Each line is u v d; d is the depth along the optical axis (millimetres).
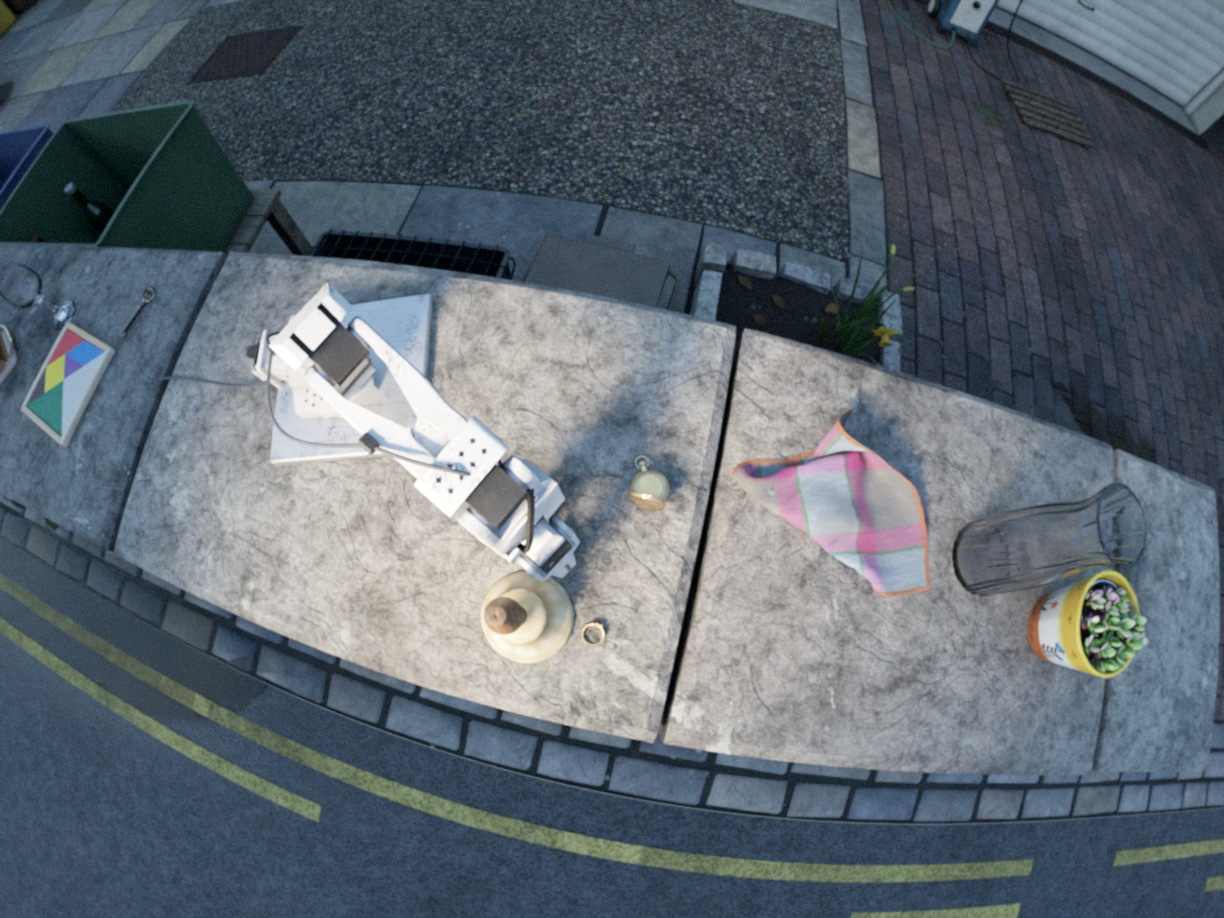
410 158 1802
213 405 537
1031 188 1878
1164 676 468
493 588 490
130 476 526
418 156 1804
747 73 1964
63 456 519
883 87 1988
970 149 1920
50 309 578
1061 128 1996
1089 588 421
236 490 514
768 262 1552
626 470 527
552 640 472
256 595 487
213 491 513
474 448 324
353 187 1763
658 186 1766
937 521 518
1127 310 1736
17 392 540
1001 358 1634
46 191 856
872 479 527
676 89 1916
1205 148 2188
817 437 539
